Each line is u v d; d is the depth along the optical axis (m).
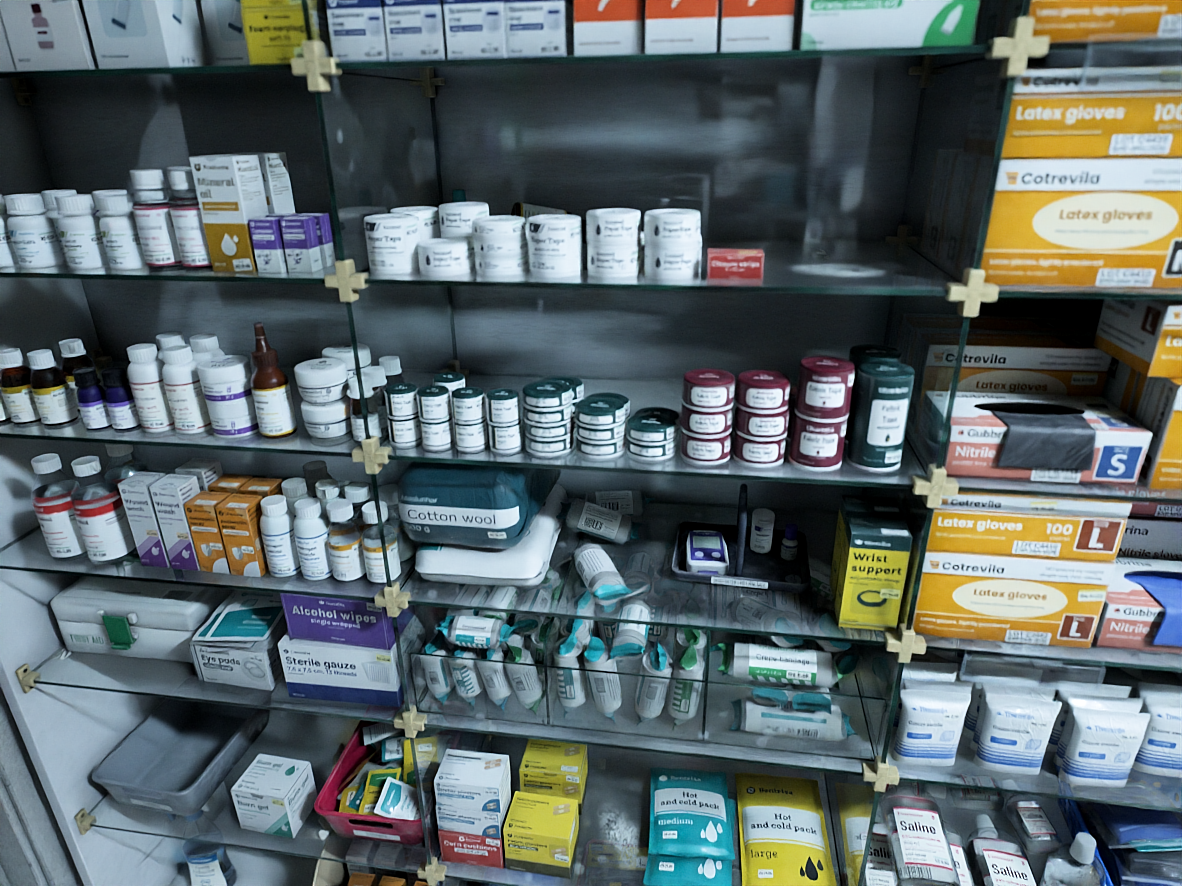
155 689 1.399
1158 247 0.669
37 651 1.144
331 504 0.959
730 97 0.940
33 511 1.125
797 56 0.718
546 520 1.008
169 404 0.919
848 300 1.015
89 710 1.249
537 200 1.027
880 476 1.107
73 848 1.242
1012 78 0.643
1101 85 0.632
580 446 0.851
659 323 1.068
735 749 1.358
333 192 1.067
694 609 1.073
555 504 1.058
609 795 1.454
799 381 0.793
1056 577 0.811
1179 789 1.182
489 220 0.787
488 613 1.059
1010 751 0.921
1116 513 0.777
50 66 0.767
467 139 1.010
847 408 0.788
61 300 1.155
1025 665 0.995
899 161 0.938
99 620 1.134
